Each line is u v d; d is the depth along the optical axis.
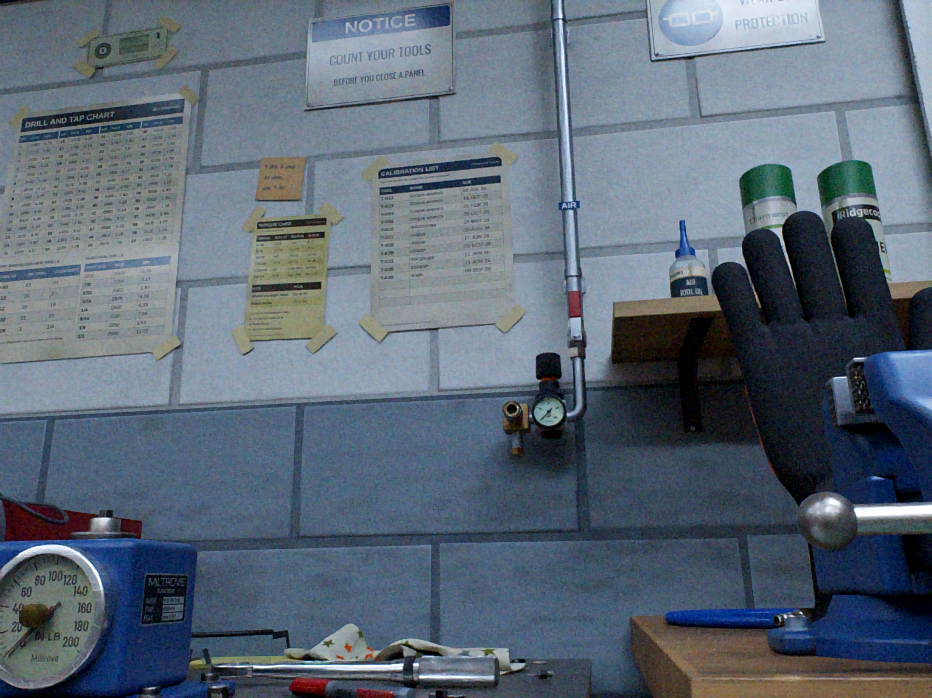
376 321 1.167
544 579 1.029
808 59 1.177
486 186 1.201
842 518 0.288
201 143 1.313
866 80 1.153
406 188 1.222
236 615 1.081
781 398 0.593
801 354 0.598
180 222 1.271
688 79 1.201
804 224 0.629
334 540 1.089
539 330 1.125
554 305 1.132
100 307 1.250
